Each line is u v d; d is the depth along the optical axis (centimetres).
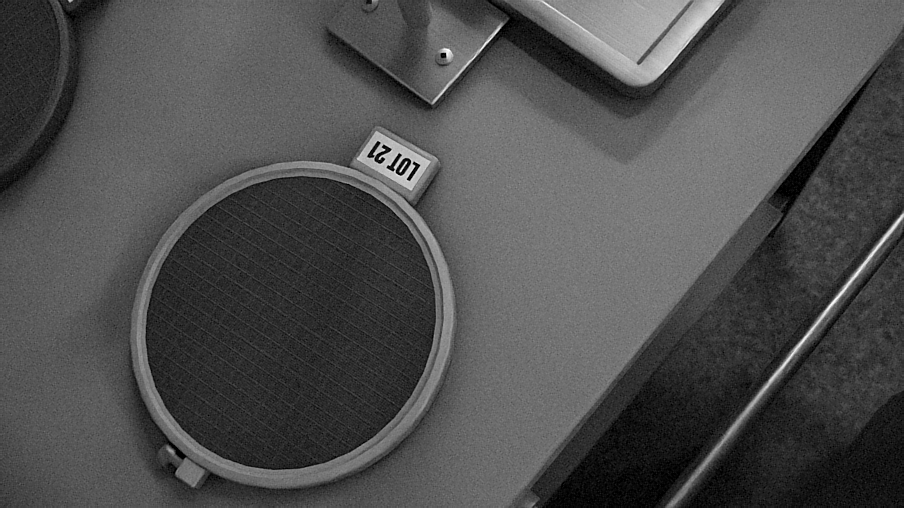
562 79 50.3
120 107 53.8
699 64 49.4
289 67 52.9
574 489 130.9
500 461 45.3
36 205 52.9
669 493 52.8
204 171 51.9
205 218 49.7
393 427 45.1
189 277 48.9
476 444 45.7
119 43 55.0
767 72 48.7
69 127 54.0
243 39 53.9
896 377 128.7
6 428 49.5
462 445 45.8
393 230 47.9
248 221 49.3
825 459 127.2
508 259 48.0
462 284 48.0
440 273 46.8
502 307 47.4
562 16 49.1
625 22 50.2
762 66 48.8
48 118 52.7
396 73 50.9
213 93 53.2
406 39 51.4
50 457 48.7
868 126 138.8
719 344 133.4
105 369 49.6
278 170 49.7
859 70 48.0
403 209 48.0
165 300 48.7
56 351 50.3
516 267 47.8
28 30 54.6
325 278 47.8
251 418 46.3
